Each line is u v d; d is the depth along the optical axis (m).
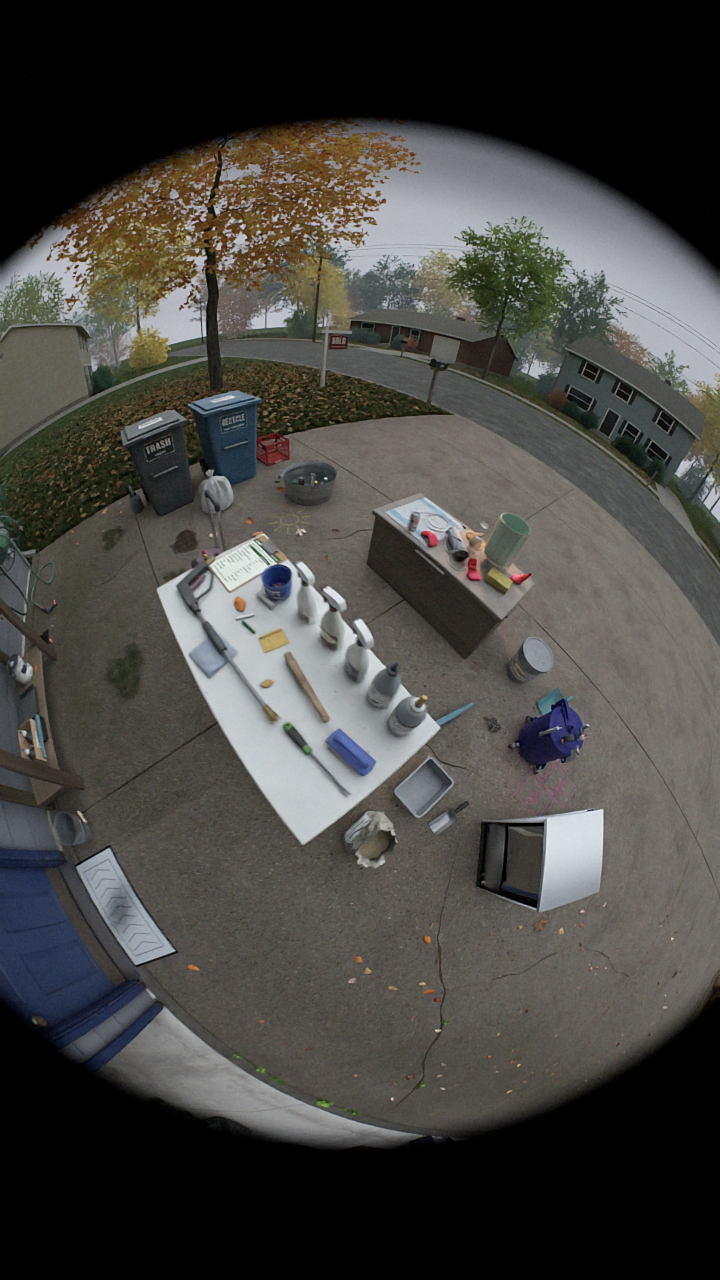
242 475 2.847
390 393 5.732
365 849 1.126
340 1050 0.482
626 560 3.330
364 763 0.820
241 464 2.723
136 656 1.716
